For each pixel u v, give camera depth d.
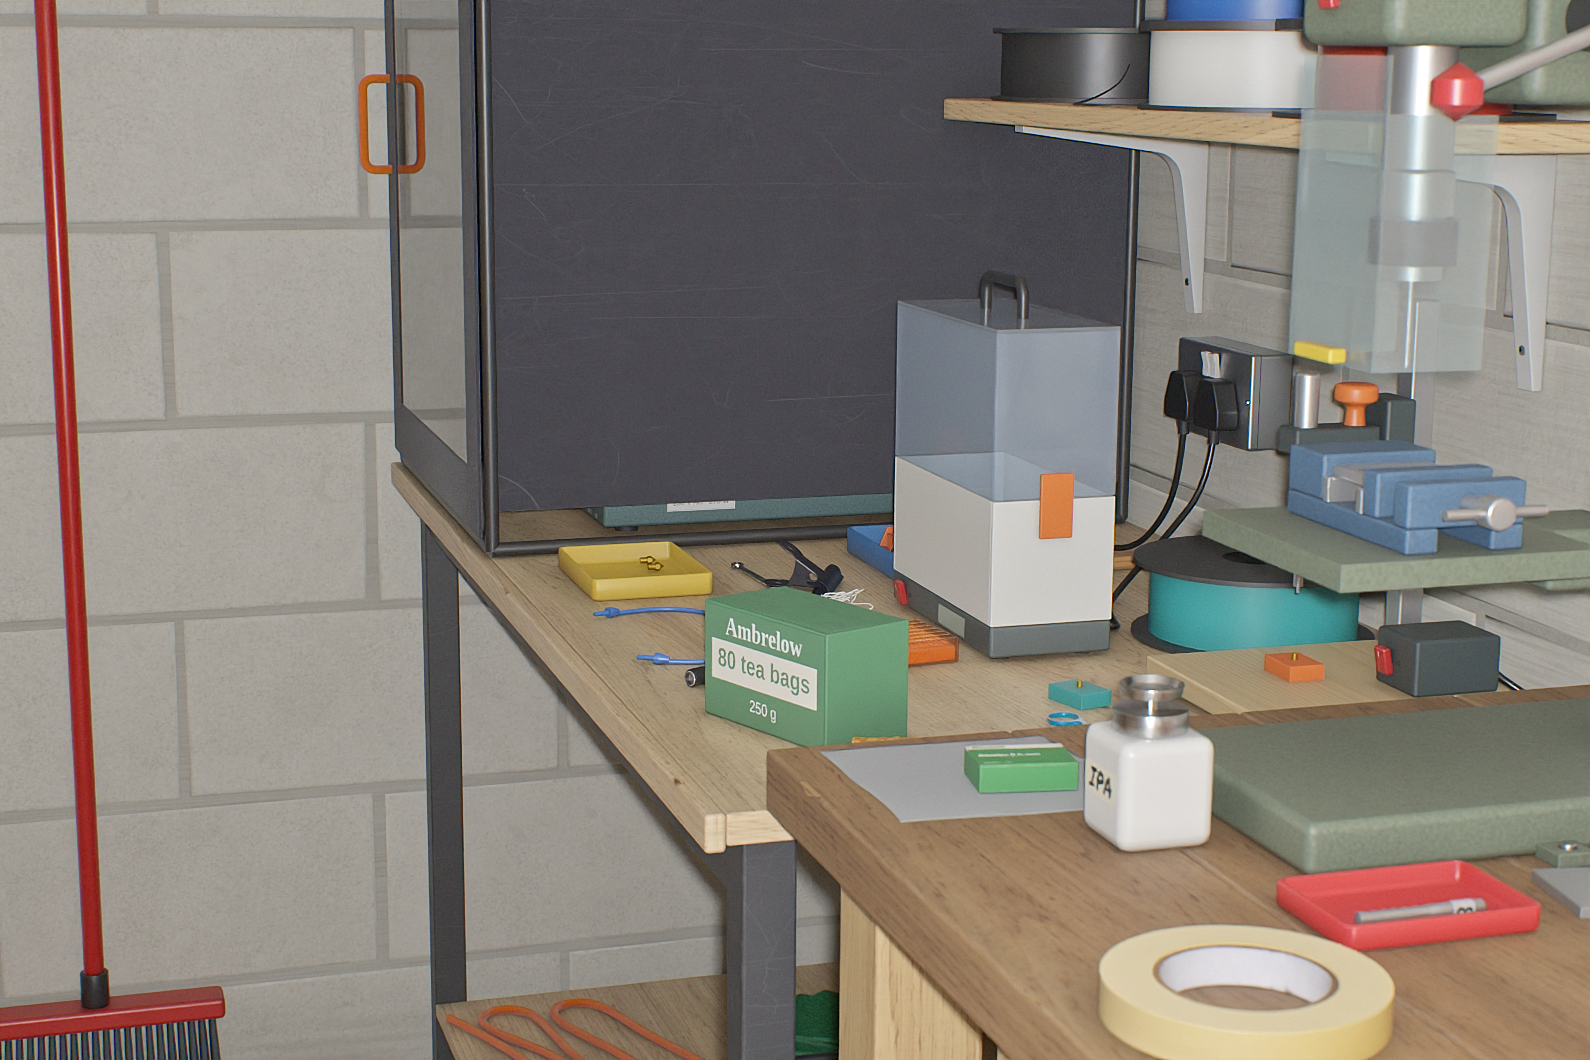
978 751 1.455
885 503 2.521
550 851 3.038
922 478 2.069
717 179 2.325
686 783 1.623
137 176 2.741
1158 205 2.437
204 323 2.795
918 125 2.374
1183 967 1.135
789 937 1.611
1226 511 1.425
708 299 2.344
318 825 2.944
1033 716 1.792
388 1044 3.022
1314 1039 1.043
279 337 2.823
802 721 1.705
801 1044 2.800
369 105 2.803
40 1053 2.825
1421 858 1.310
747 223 2.341
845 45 2.337
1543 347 1.825
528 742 3.002
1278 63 1.898
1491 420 1.898
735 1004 1.624
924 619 2.095
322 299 2.829
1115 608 2.142
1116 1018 1.082
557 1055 2.775
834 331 2.388
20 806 2.834
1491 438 1.899
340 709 2.925
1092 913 1.239
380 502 2.892
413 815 2.977
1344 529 1.361
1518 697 1.661
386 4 2.723
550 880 3.046
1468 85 1.225
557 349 2.309
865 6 2.336
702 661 1.934
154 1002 2.859
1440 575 1.298
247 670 2.883
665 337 2.338
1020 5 2.382
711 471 2.377
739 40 2.306
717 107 2.311
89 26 2.699
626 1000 2.962
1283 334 2.208
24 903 2.857
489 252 2.269
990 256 2.421
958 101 2.336
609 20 2.266
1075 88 2.208
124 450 2.794
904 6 2.347
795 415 2.392
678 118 2.302
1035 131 2.270
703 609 2.126
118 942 2.899
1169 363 2.432
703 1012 2.927
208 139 2.756
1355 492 1.382
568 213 2.288
